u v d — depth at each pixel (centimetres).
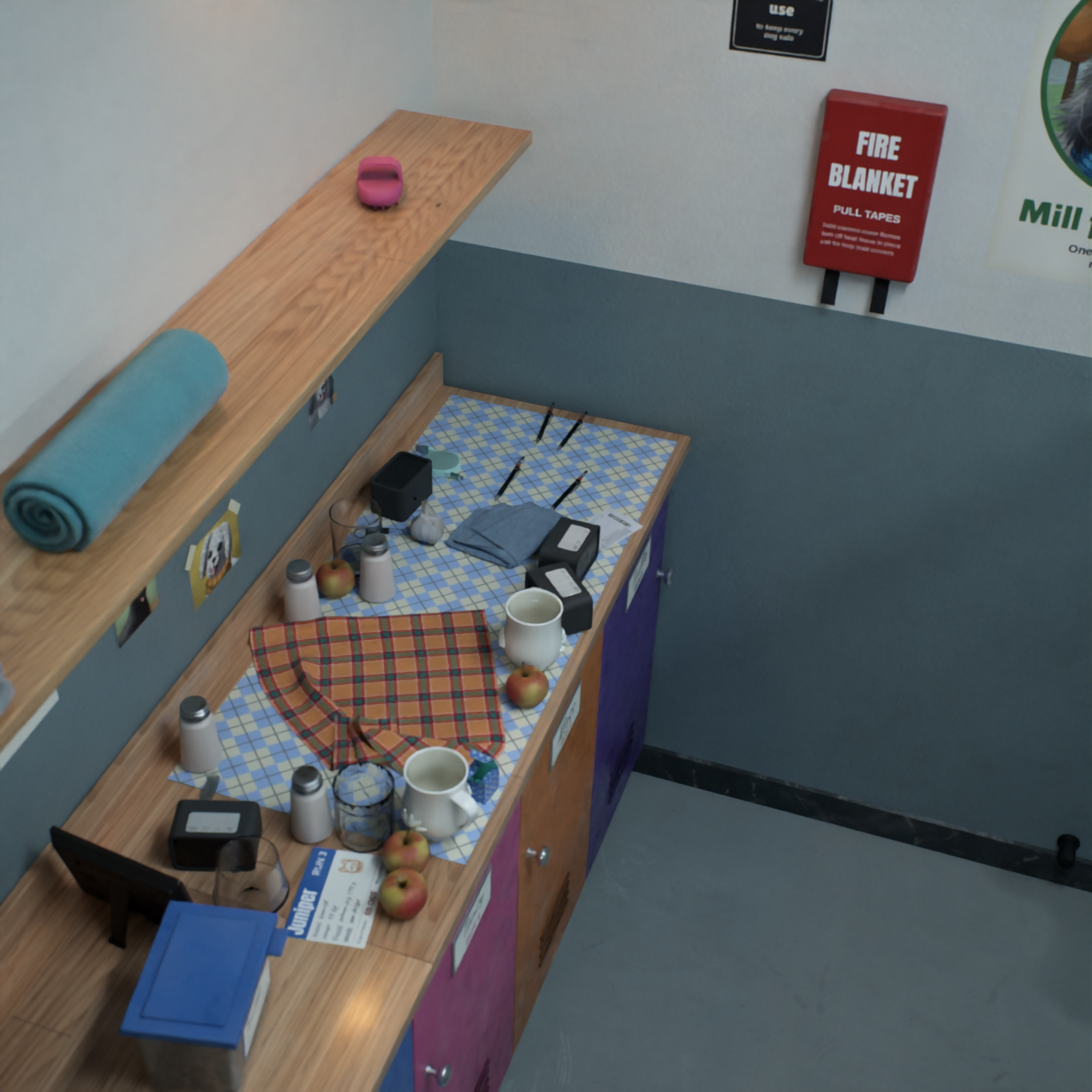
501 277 280.8
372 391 268.3
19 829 189.9
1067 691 292.2
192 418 171.6
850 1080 282.9
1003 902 316.0
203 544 219.7
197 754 213.7
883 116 236.9
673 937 307.2
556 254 274.3
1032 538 275.6
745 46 241.7
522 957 260.5
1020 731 301.4
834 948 306.0
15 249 163.0
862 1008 295.2
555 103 257.8
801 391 273.9
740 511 293.2
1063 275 246.0
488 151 238.0
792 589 299.7
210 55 191.7
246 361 188.2
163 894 183.9
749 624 308.3
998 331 255.2
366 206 222.1
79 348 178.7
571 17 248.3
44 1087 177.4
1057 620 283.8
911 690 304.4
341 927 195.9
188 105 189.4
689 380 280.2
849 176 244.1
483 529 258.6
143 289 189.1
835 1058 286.4
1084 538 272.2
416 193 225.8
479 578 251.3
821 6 234.3
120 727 208.7
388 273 206.6
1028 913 314.0
